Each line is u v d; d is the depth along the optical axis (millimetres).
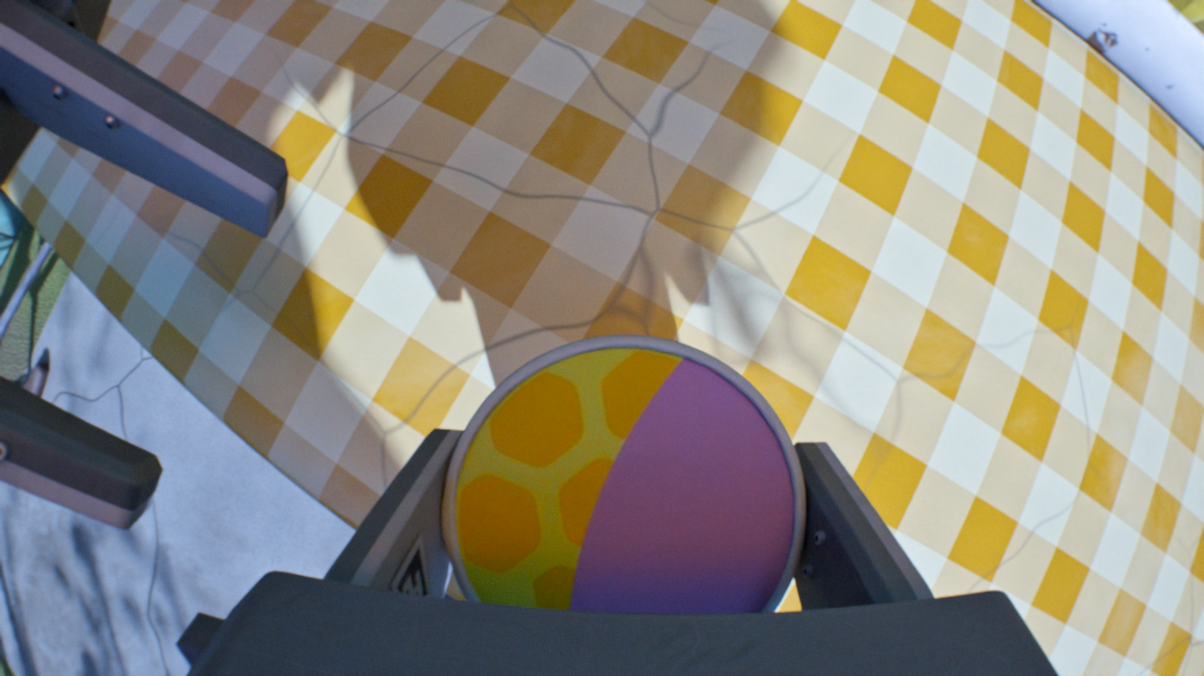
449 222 176
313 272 173
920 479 162
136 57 193
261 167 70
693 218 176
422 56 188
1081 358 168
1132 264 175
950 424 165
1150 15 156
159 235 176
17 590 818
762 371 168
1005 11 197
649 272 173
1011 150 183
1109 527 157
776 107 184
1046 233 177
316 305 171
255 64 189
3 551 834
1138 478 160
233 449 891
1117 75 193
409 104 184
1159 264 176
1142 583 152
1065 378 167
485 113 183
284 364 168
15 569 828
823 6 193
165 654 814
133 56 193
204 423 899
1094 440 163
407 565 80
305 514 874
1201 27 172
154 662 810
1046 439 163
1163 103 185
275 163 72
